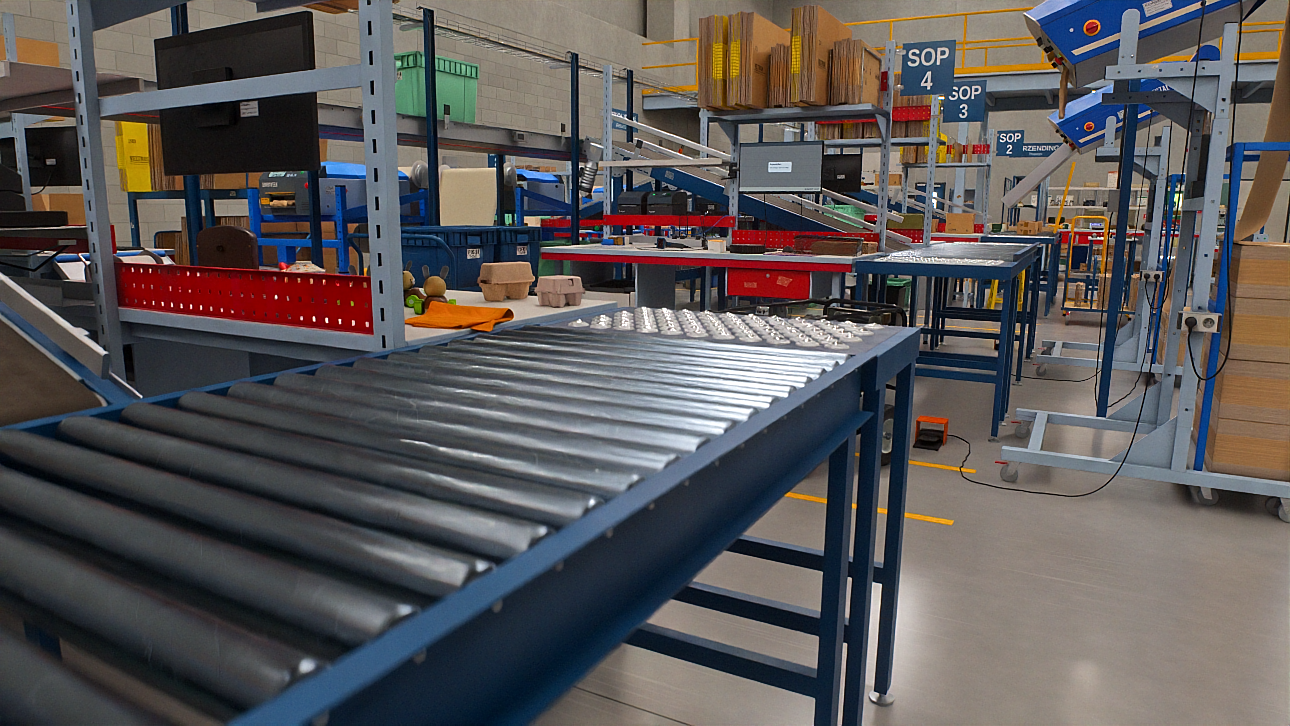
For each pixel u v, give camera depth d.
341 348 1.629
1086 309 8.306
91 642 0.491
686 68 19.960
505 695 0.584
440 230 4.186
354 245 4.407
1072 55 3.154
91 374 1.121
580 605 0.666
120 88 2.043
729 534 0.902
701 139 7.110
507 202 7.534
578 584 0.660
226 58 1.716
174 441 0.844
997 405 4.059
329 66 10.773
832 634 1.372
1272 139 3.248
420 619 0.494
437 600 0.550
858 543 1.546
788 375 1.215
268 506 0.662
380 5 1.374
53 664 0.426
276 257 6.774
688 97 8.032
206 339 1.846
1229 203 2.935
